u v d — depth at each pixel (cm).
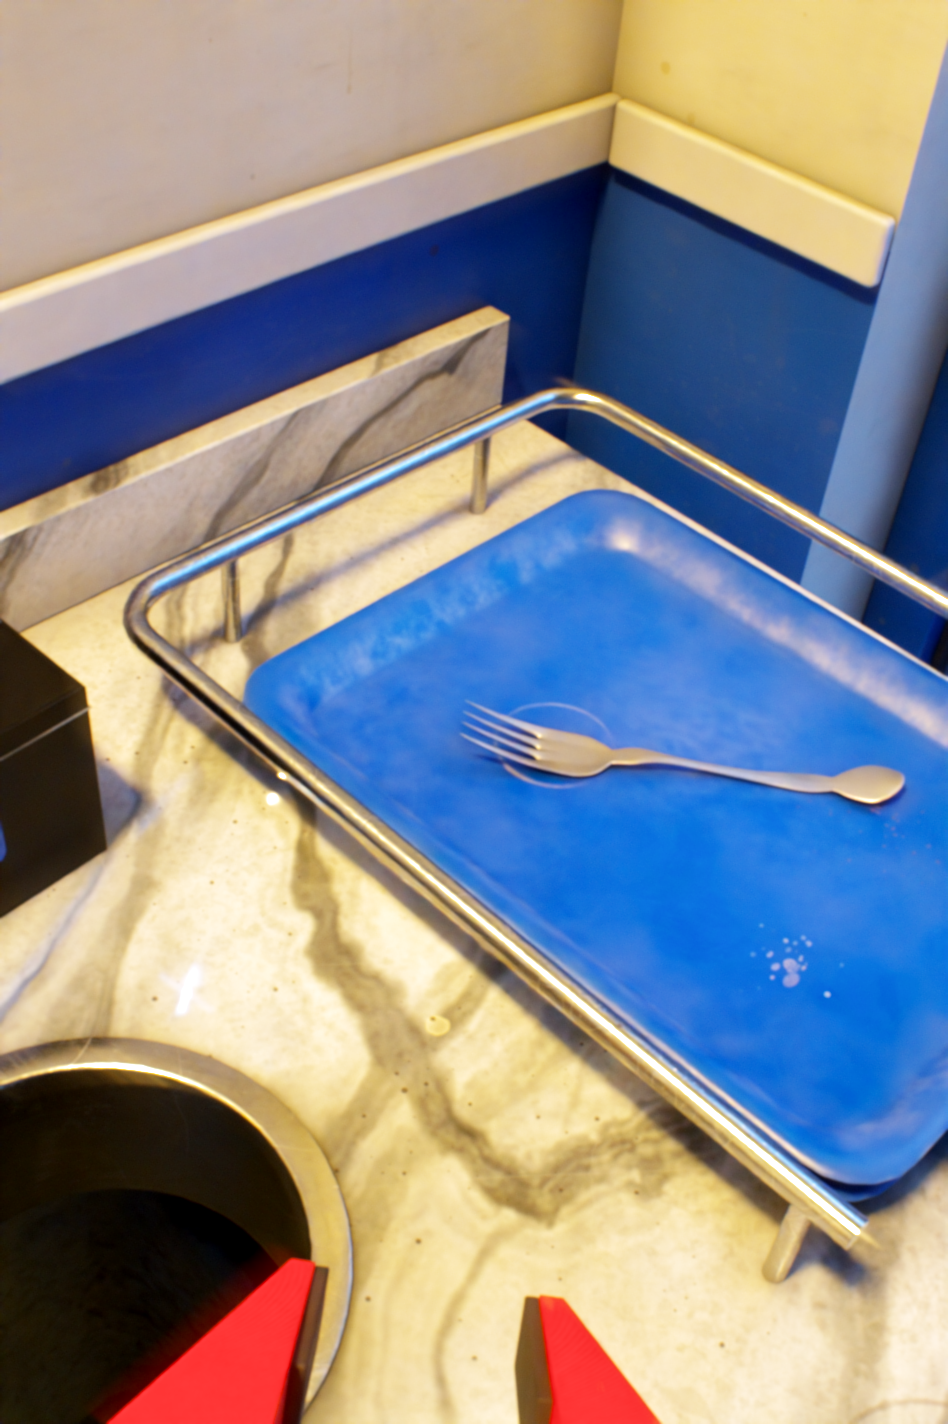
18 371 67.9
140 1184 63.3
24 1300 92.9
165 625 76.7
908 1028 60.4
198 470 78.3
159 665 66.3
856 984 61.8
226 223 72.3
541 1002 61.8
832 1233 49.3
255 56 69.2
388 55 74.9
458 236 85.9
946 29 72.4
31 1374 97.9
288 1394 17.5
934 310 88.3
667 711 73.0
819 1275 54.1
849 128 78.7
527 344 96.1
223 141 70.5
